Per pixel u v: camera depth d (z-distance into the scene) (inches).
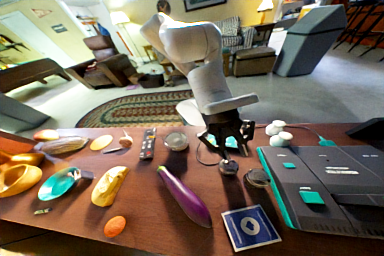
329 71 63.32
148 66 136.08
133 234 10.82
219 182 12.99
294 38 53.80
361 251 8.18
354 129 13.92
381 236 7.15
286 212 9.46
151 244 10.13
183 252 9.49
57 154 20.60
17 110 62.41
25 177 14.96
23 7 118.64
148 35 15.13
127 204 12.80
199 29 7.38
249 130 10.09
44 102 99.46
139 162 16.63
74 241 15.68
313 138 15.14
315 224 7.91
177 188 11.76
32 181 15.52
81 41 142.54
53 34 138.37
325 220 7.93
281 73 66.68
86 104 82.12
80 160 18.69
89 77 88.51
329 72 62.55
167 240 10.16
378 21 69.44
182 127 20.69
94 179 15.74
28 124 64.88
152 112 60.51
